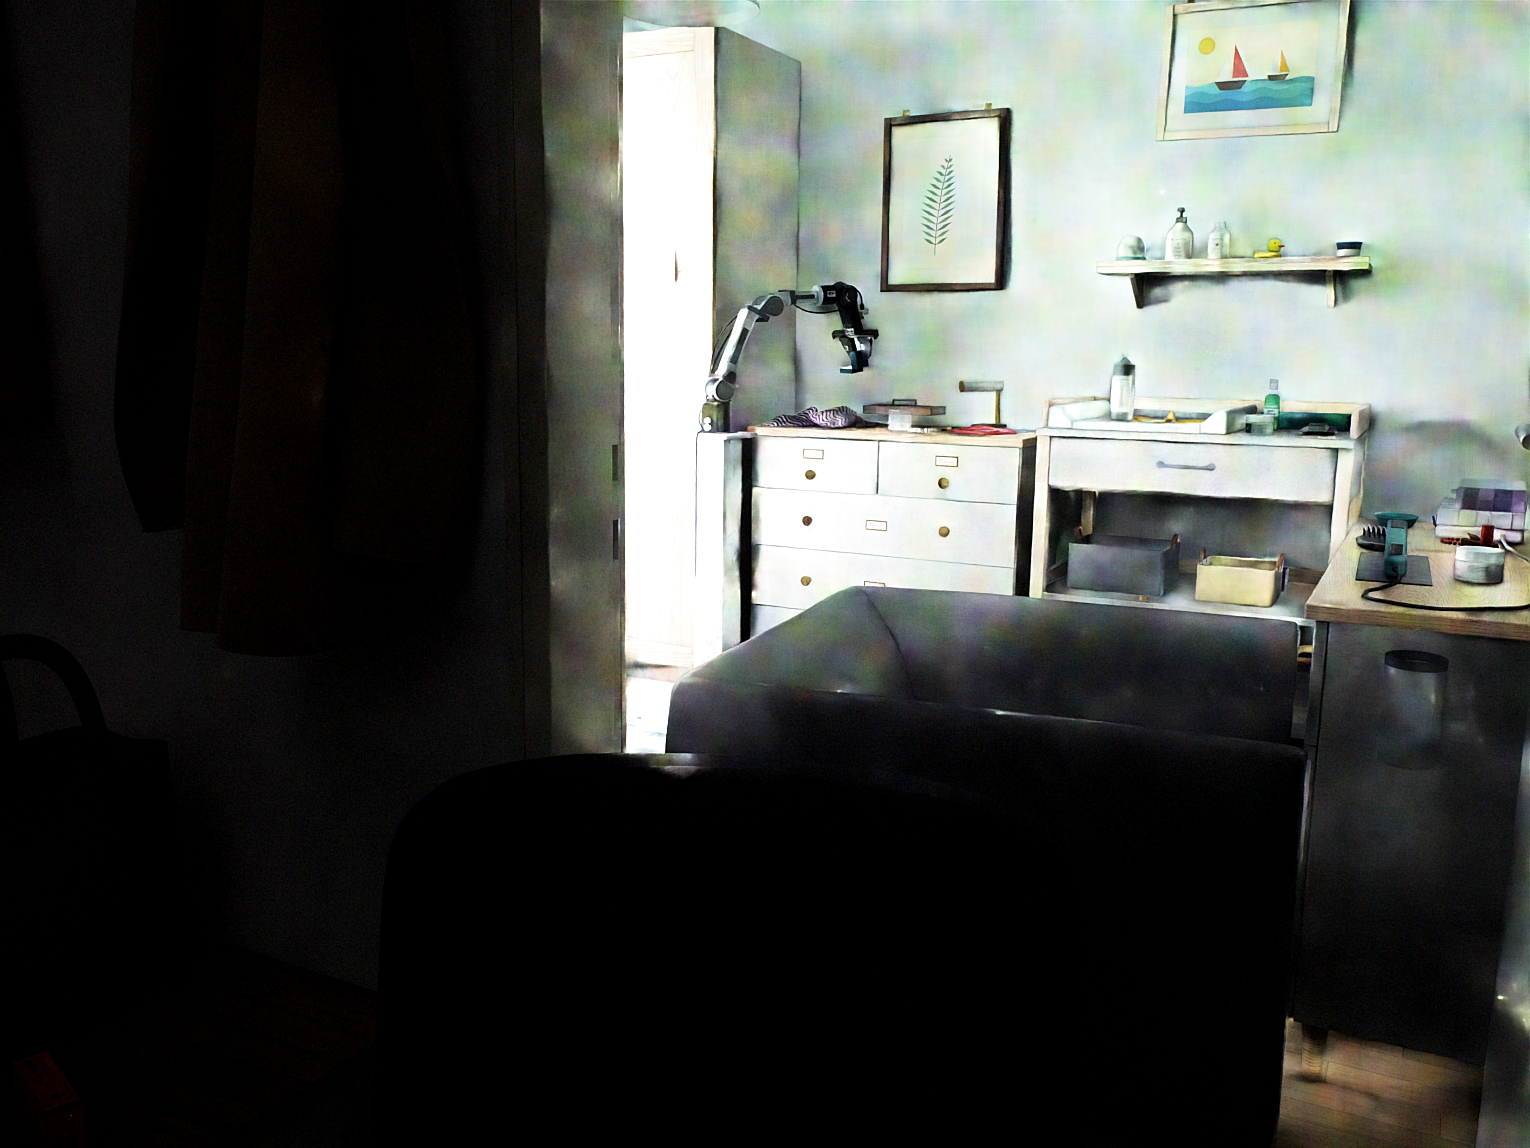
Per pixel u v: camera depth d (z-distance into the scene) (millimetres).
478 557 1148
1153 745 1288
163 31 1055
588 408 1129
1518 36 3395
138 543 1367
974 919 835
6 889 1142
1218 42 3727
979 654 1906
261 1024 1221
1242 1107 1308
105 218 1317
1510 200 3456
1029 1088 823
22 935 1154
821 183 4380
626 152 4041
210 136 1161
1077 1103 821
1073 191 3991
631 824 883
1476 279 3520
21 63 1343
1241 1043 1297
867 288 4357
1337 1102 1924
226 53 1077
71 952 1198
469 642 1168
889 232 4280
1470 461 3590
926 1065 844
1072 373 4074
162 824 1284
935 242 4210
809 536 4053
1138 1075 1338
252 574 1049
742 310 3697
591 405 1133
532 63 1034
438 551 1115
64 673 1184
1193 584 3766
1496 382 3533
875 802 859
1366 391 3687
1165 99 3808
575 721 1156
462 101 1084
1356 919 1896
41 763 1322
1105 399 3998
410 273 1100
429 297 1106
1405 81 3531
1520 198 3445
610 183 1131
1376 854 1870
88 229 1332
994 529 3764
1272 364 3794
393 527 1085
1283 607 3438
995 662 1892
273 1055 1168
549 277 1064
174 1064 1151
